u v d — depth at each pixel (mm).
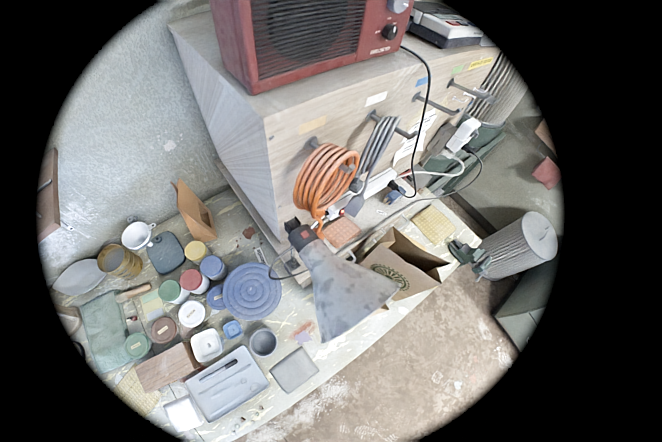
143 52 430
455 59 372
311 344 703
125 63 424
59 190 529
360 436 1209
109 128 511
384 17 261
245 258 835
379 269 676
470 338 1501
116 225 761
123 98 480
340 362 678
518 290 1522
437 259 577
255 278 700
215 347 674
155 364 603
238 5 173
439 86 449
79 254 740
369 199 737
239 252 845
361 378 1389
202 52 324
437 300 1640
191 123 647
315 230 505
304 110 273
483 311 1595
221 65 303
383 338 1512
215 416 589
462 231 911
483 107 1124
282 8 193
